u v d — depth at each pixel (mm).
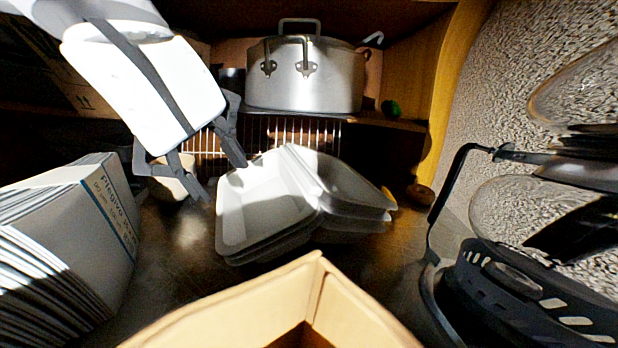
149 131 144
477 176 432
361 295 61
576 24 326
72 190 160
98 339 169
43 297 144
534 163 157
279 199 351
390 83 812
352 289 64
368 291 237
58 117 695
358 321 59
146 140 143
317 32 427
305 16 605
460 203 489
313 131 1025
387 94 854
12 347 150
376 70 893
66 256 144
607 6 312
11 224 123
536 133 333
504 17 403
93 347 166
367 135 1041
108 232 192
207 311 50
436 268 253
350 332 65
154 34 135
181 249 277
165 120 152
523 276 177
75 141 630
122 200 247
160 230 305
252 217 335
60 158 699
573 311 177
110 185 219
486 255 215
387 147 872
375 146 1015
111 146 640
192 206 389
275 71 472
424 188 477
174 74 151
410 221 389
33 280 139
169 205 379
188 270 242
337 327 73
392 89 798
